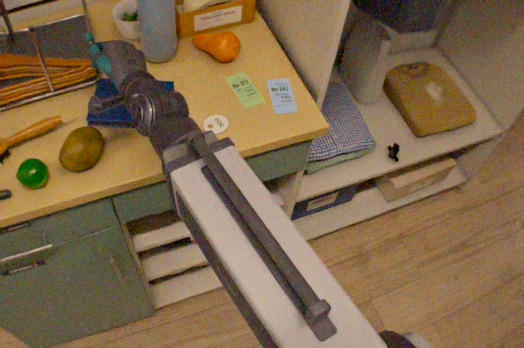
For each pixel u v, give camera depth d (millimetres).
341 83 1694
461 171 1955
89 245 990
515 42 1465
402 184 1739
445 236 1872
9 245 866
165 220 1226
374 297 1702
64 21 1059
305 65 1024
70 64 921
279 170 1047
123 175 847
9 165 835
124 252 1079
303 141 986
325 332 449
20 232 847
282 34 1094
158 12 890
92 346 1505
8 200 794
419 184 1819
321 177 1456
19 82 938
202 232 535
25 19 1080
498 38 1536
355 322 459
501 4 1467
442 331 1643
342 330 453
